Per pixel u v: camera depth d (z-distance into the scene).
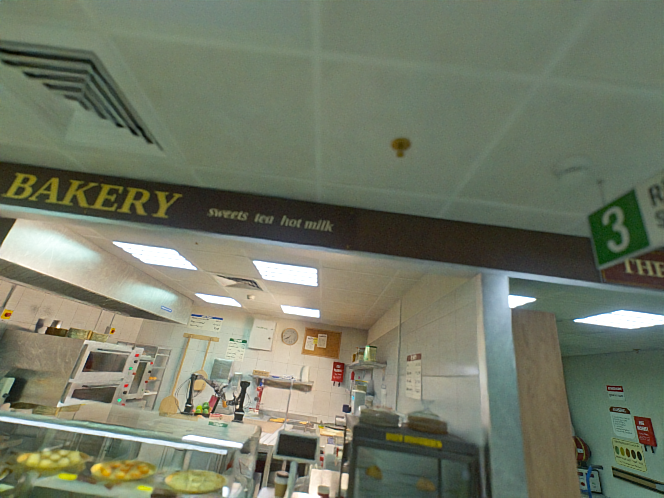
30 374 2.828
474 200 1.353
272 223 1.474
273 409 4.725
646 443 3.570
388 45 0.785
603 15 0.666
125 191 1.522
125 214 1.474
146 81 0.993
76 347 2.926
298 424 4.656
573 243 1.492
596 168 1.083
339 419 3.442
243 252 2.404
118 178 1.572
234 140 1.201
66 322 3.689
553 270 1.436
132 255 2.887
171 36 0.838
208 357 4.988
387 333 3.448
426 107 0.942
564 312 2.749
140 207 1.490
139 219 1.466
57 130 1.292
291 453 1.379
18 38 0.901
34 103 1.153
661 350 3.580
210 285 3.671
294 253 1.517
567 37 0.712
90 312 4.036
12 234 2.025
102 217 1.475
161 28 0.816
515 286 2.299
